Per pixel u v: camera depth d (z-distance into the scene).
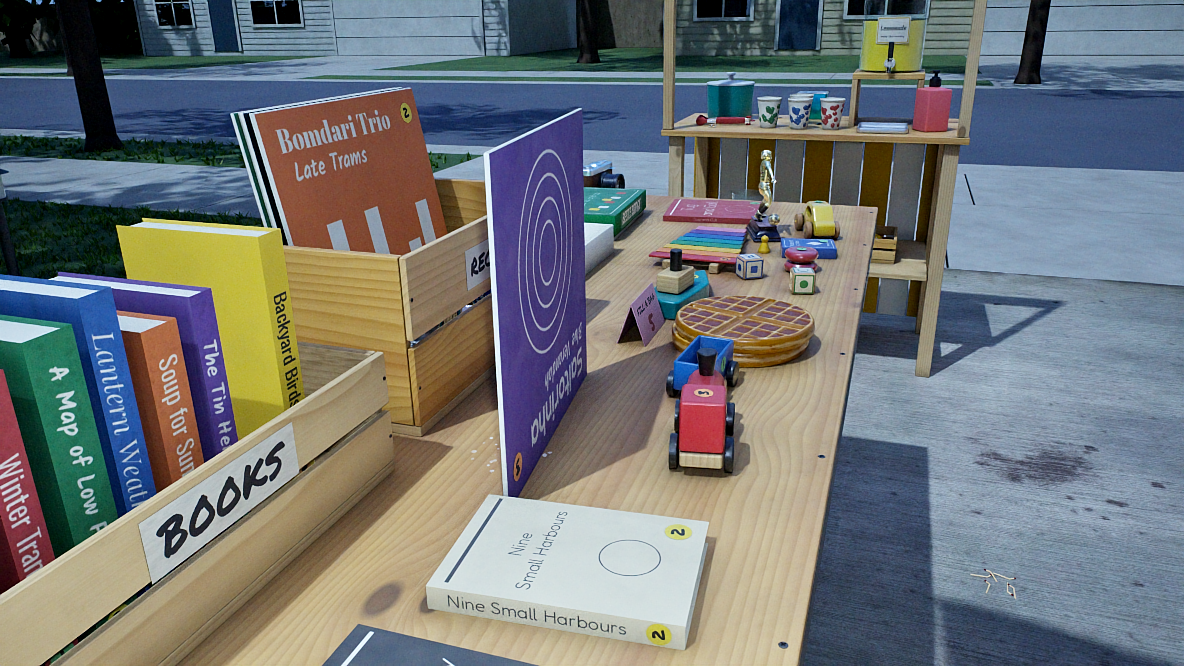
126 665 0.538
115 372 0.568
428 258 0.862
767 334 1.046
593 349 1.111
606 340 1.141
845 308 1.245
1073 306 3.471
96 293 0.548
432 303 0.879
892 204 3.129
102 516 0.563
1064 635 1.667
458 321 0.937
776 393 0.975
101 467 0.558
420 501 0.771
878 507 2.104
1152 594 1.777
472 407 0.954
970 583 1.821
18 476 0.507
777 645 0.589
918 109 2.691
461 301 0.939
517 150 0.709
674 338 1.105
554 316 0.862
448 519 0.743
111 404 0.568
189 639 0.589
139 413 0.607
